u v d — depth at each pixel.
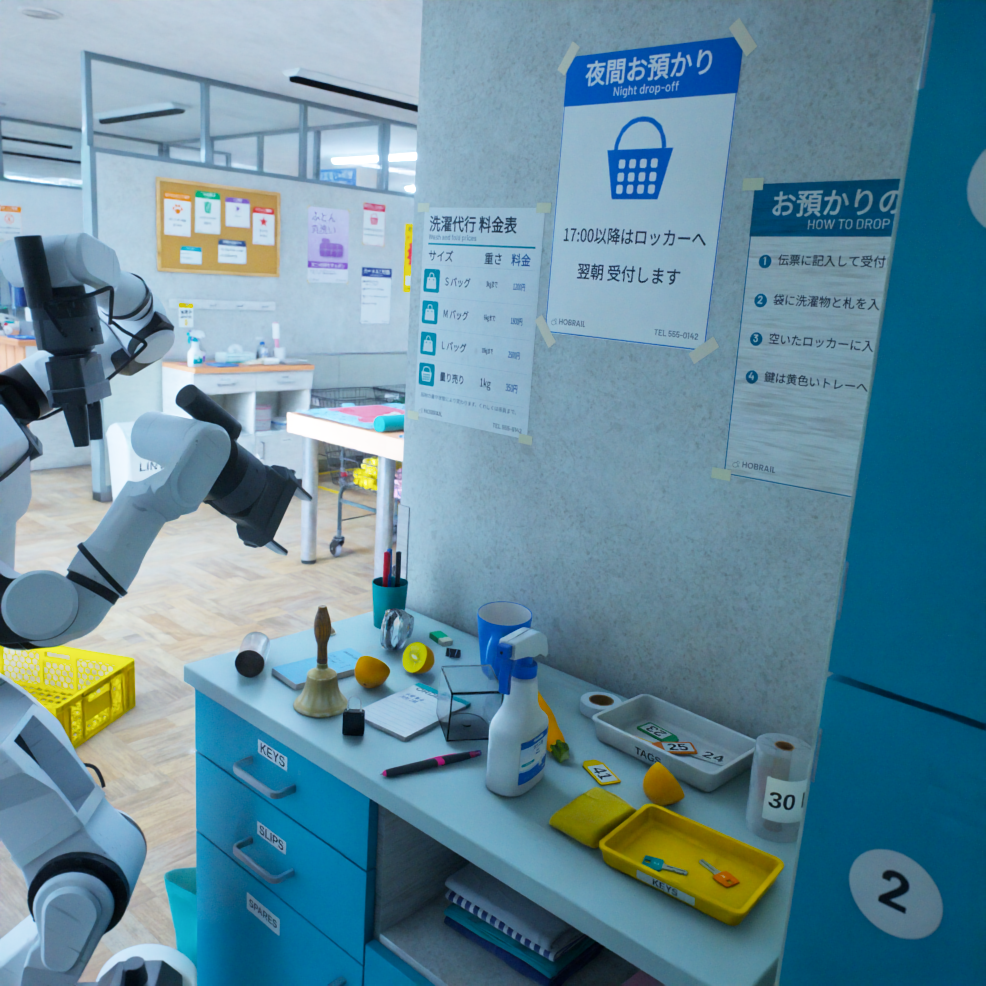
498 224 1.562
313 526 4.759
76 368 1.285
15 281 1.282
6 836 1.350
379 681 1.449
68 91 6.538
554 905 1.007
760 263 1.257
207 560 4.762
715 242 1.298
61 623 1.029
